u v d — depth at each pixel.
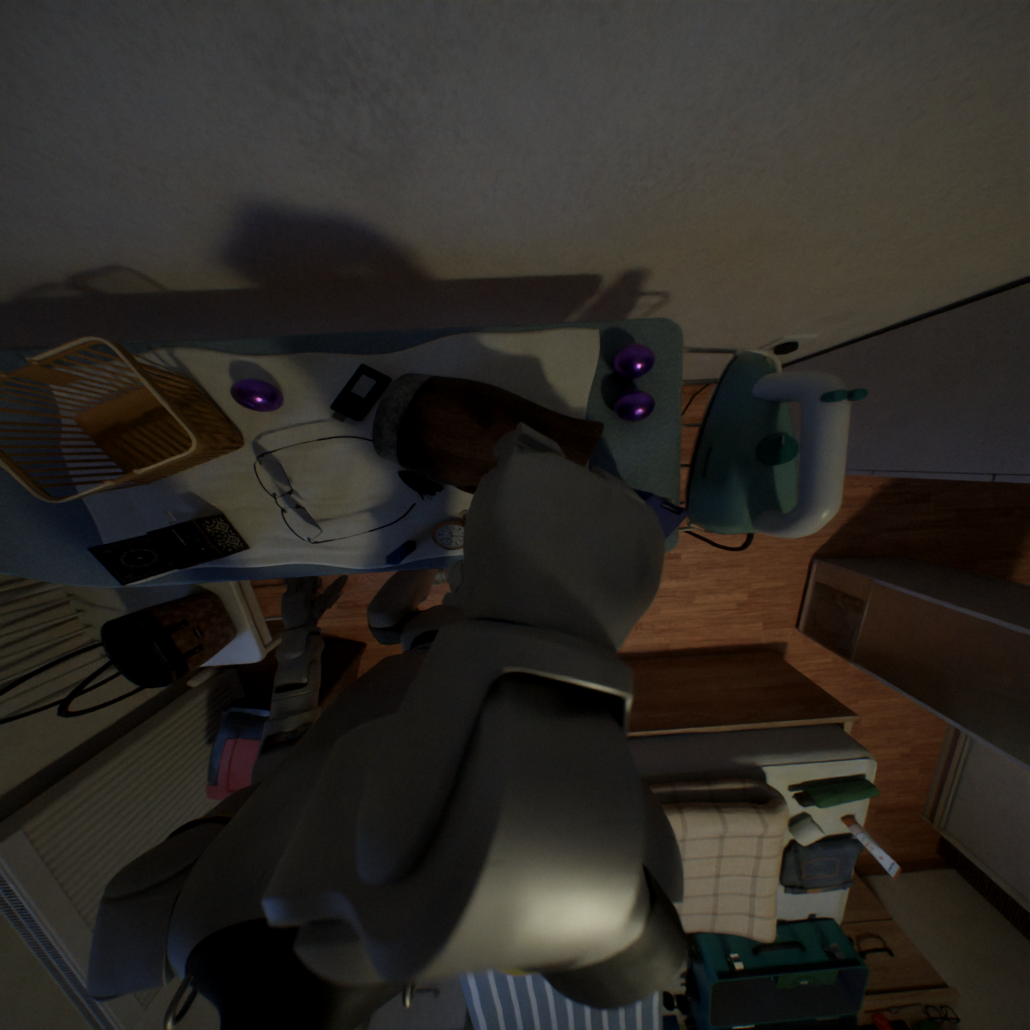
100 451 0.359
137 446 0.355
